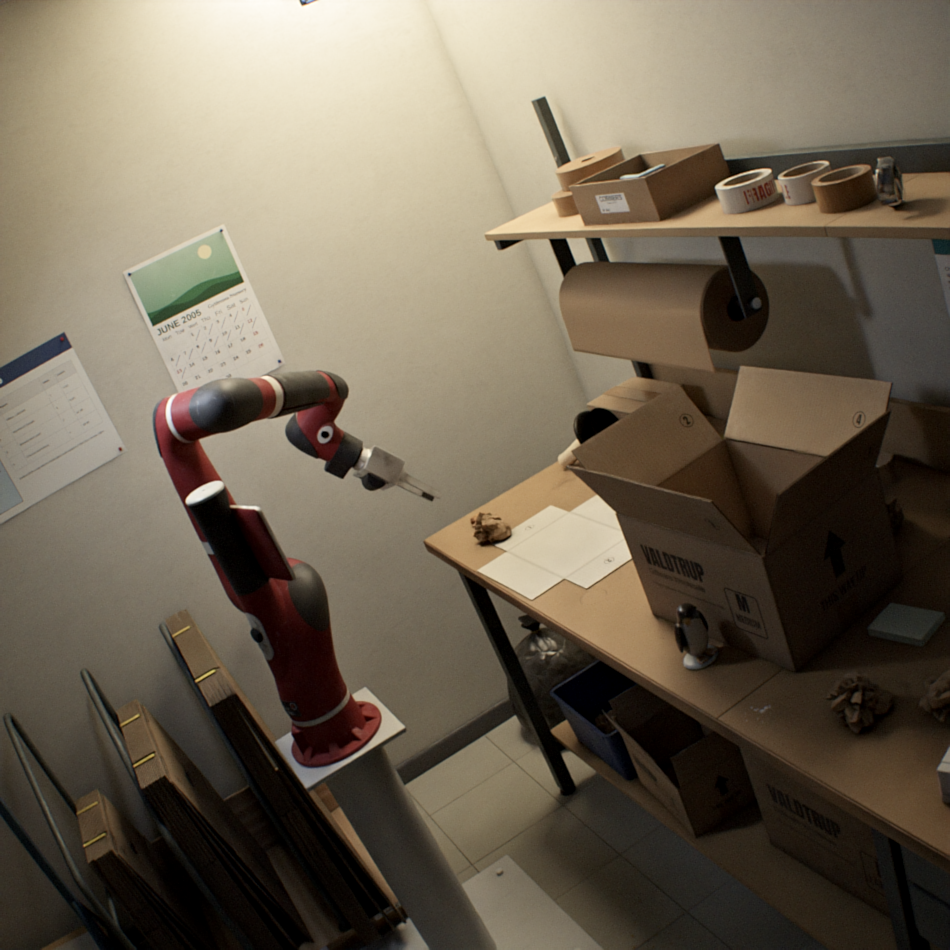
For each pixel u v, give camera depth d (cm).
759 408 190.6
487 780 316.9
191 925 268.6
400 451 310.5
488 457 322.6
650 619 195.1
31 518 269.8
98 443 273.6
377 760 222.7
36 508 269.9
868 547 167.0
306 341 292.7
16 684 275.5
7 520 267.1
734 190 177.7
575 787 297.1
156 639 290.4
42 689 278.9
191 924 269.5
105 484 276.7
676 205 197.7
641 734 253.9
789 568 158.7
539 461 330.1
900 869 141.5
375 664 320.0
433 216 300.8
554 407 328.8
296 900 285.9
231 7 265.1
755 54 188.0
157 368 276.9
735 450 196.6
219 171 273.3
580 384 331.1
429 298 305.2
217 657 276.9
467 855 288.8
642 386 270.1
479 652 334.2
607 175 220.5
